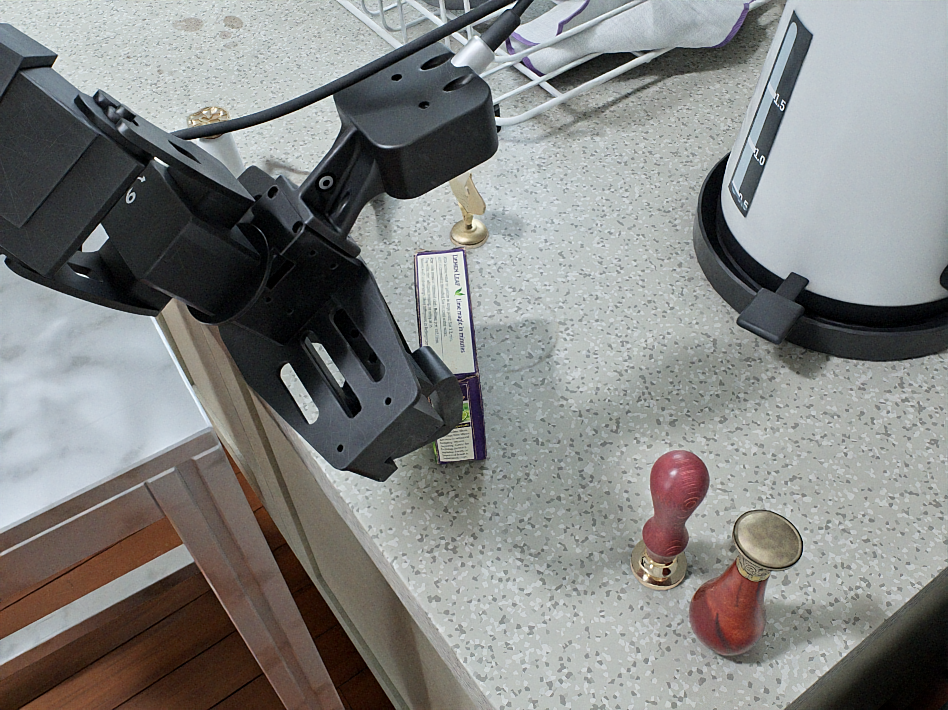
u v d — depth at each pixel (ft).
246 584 1.882
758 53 2.267
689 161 2.019
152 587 4.204
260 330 1.111
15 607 4.627
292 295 1.101
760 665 1.312
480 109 1.023
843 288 1.581
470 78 1.054
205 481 1.552
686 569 1.410
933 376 1.621
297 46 2.375
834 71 1.373
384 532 1.473
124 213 1.028
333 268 1.109
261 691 4.304
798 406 1.593
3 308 1.655
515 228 1.907
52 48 2.419
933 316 1.645
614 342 1.702
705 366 1.657
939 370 1.629
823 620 1.350
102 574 4.722
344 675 4.335
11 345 1.597
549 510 1.485
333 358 1.107
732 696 1.286
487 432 1.587
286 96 2.238
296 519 3.543
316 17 2.460
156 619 4.553
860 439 1.545
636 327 1.723
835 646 1.325
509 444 1.569
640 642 1.341
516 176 2.012
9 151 0.822
